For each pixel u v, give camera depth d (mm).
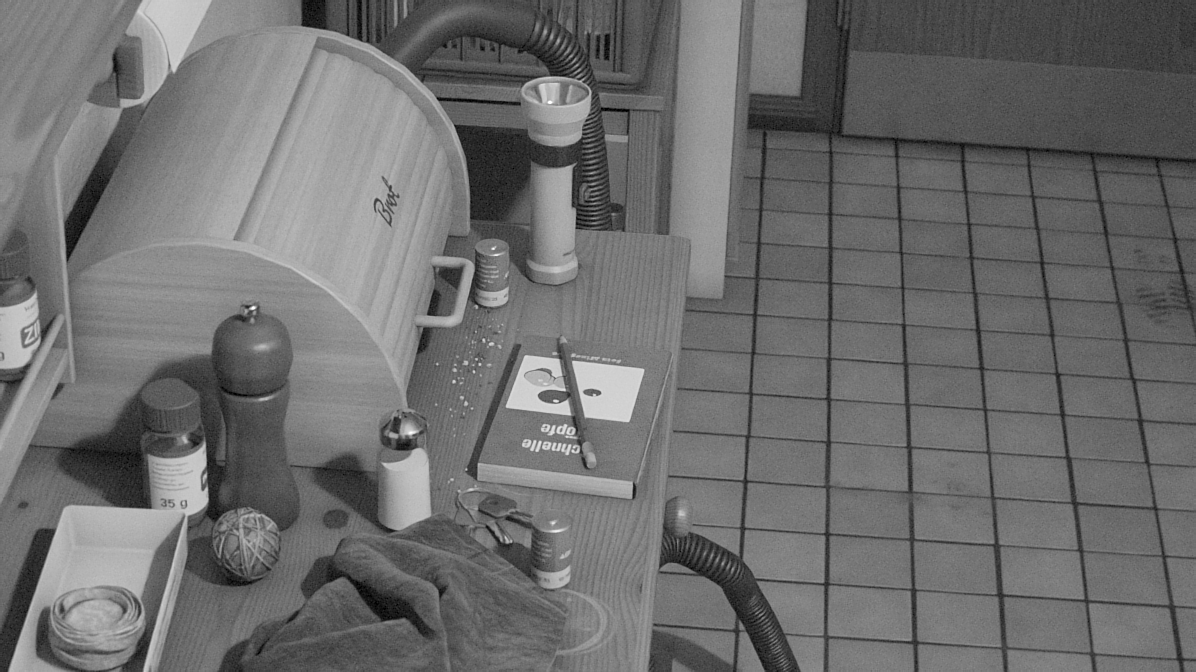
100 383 1826
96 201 2110
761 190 4084
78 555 1746
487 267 2025
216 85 1991
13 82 1223
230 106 1949
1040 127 4197
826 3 4141
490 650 1631
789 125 4251
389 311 1865
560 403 1900
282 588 1725
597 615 1710
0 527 1772
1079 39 4113
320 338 1791
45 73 1233
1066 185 4131
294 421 1828
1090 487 3396
